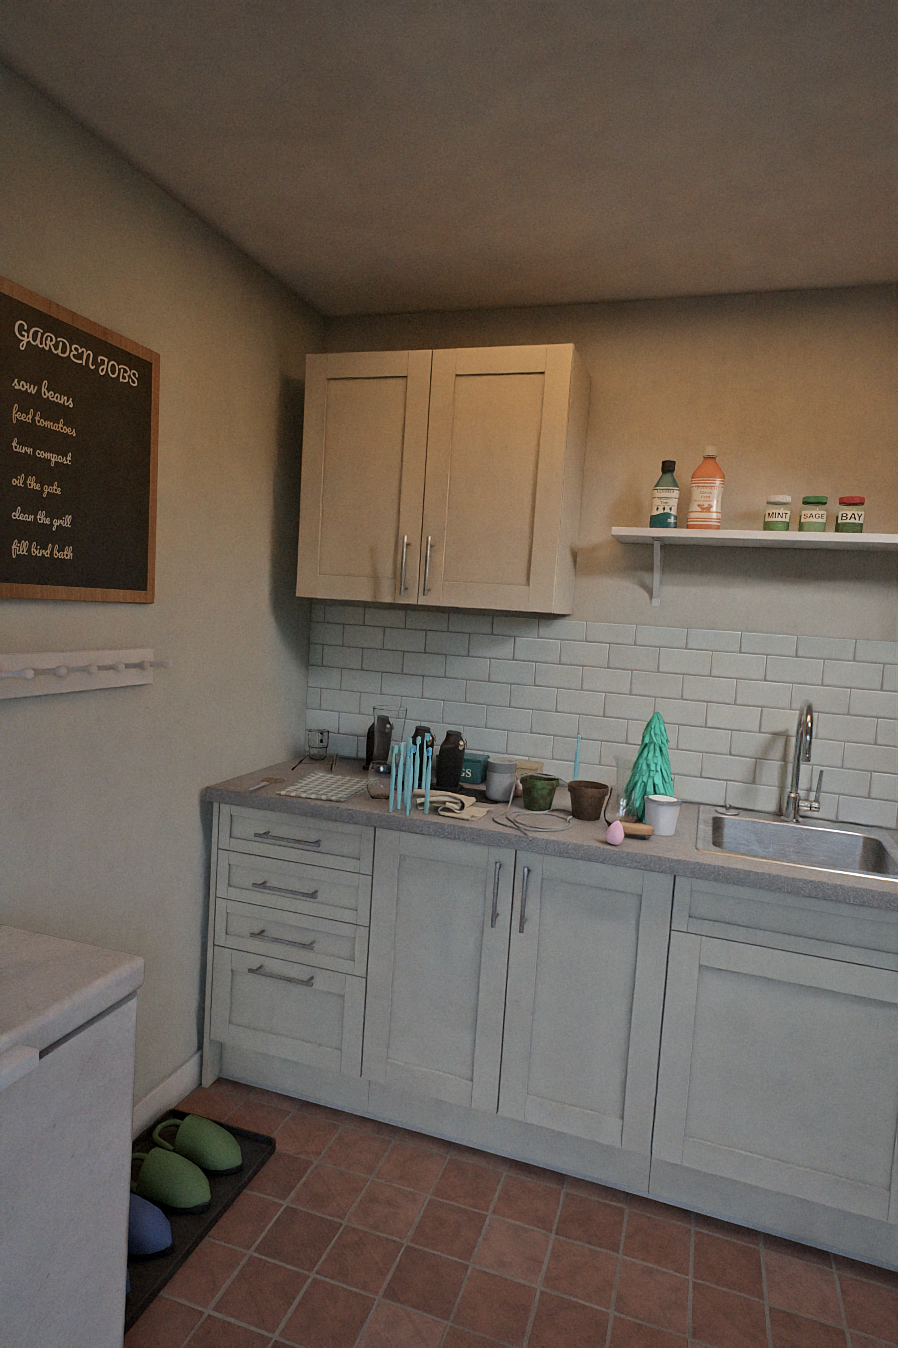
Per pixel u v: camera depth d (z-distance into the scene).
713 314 2.333
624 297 2.376
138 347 1.866
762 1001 1.873
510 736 2.603
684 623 2.417
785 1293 1.794
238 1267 1.765
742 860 1.884
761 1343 1.667
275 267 2.323
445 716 2.668
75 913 1.861
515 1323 1.671
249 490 2.377
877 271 2.117
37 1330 1.194
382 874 2.148
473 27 1.325
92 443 1.756
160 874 2.143
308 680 2.819
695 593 2.401
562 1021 2.027
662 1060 1.947
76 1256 1.256
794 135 1.559
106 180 1.759
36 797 1.720
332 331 2.708
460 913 2.094
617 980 1.976
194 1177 1.916
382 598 2.362
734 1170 1.913
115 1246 1.342
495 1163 2.134
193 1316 1.642
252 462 2.379
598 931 1.982
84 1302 1.284
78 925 1.874
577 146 1.634
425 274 2.301
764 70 1.386
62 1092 1.191
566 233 2.002
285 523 2.588
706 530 2.151
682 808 2.365
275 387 2.463
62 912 1.822
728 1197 1.986
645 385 2.405
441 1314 1.679
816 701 2.310
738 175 1.705
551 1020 2.036
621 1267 1.828
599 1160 2.082
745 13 1.263
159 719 2.080
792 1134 1.873
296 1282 1.734
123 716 1.951
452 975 2.113
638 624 2.459
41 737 1.718
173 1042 2.270
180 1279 1.726
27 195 1.574
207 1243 1.822
